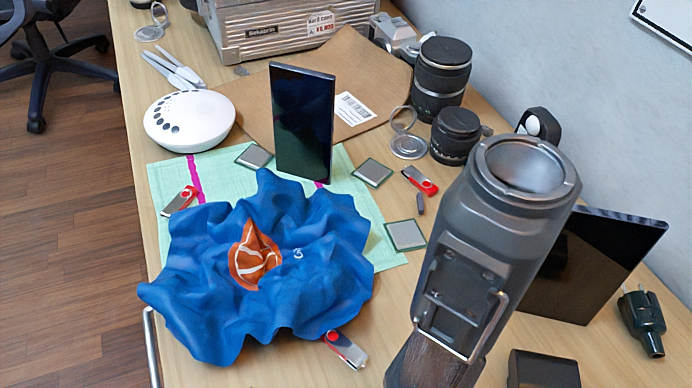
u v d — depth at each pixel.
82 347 1.314
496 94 0.763
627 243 0.417
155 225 0.590
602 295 0.472
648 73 0.516
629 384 0.473
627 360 0.490
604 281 0.457
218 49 0.841
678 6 0.464
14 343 1.316
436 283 0.187
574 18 0.589
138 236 1.572
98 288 1.438
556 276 0.469
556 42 0.624
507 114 0.750
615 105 0.564
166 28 0.907
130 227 1.595
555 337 0.505
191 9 0.866
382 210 0.617
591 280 0.461
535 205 0.160
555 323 0.516
